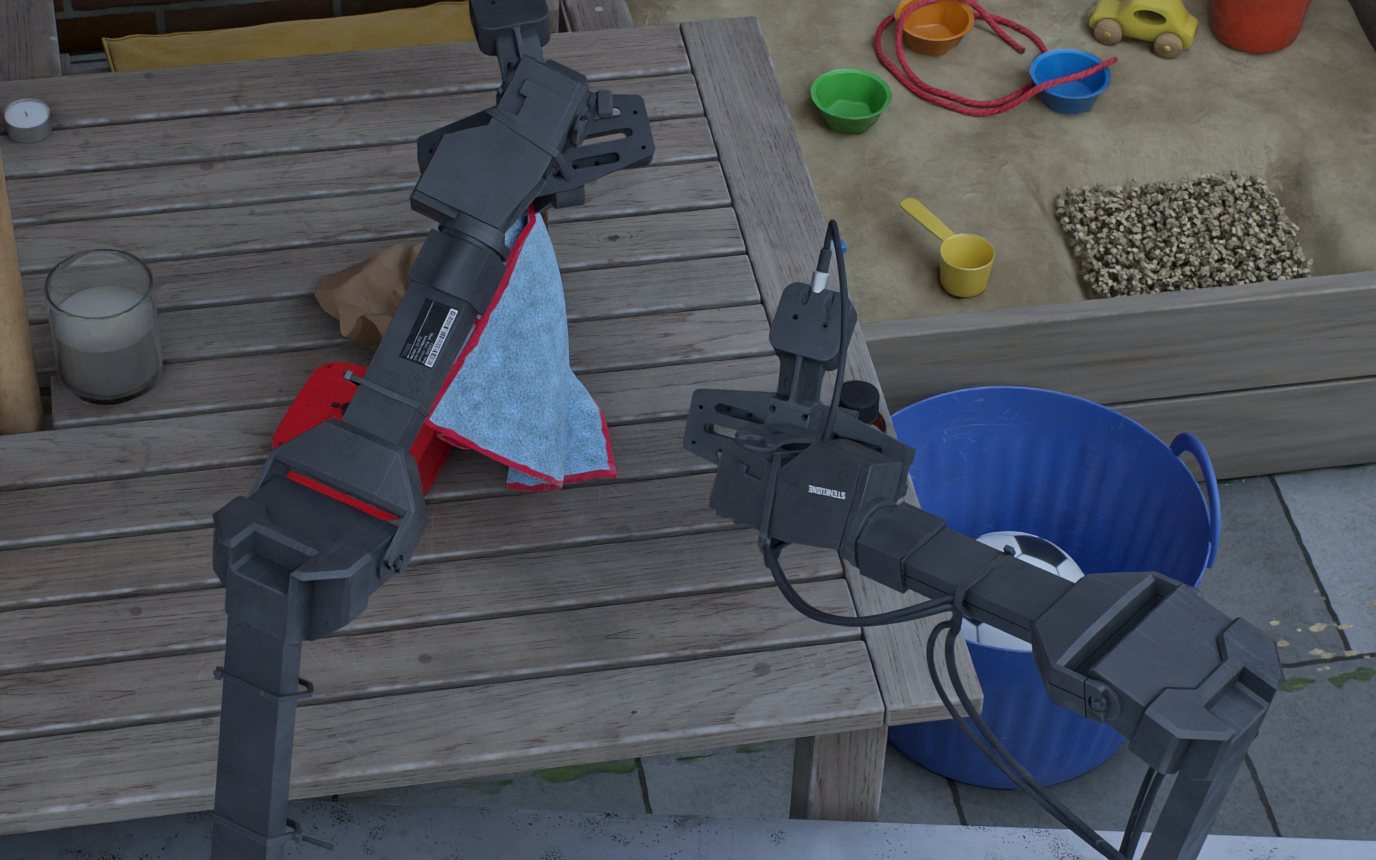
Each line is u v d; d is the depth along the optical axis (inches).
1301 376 126.99
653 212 97.80
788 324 77.04
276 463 72.24
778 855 85.38
